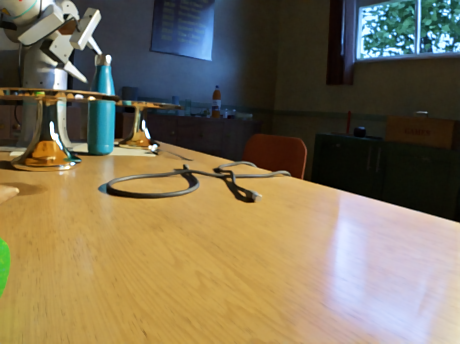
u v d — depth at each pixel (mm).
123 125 2125
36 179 472
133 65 2554
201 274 225
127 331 154
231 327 166
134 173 586
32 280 189
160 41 2629
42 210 330
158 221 332
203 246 276
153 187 486
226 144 2649
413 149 1809
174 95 2817
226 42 3031
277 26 3366
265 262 252
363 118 2553
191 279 217
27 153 552
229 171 609
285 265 249
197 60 2887
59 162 556
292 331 165
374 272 240
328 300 198
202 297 195
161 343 148
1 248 151
